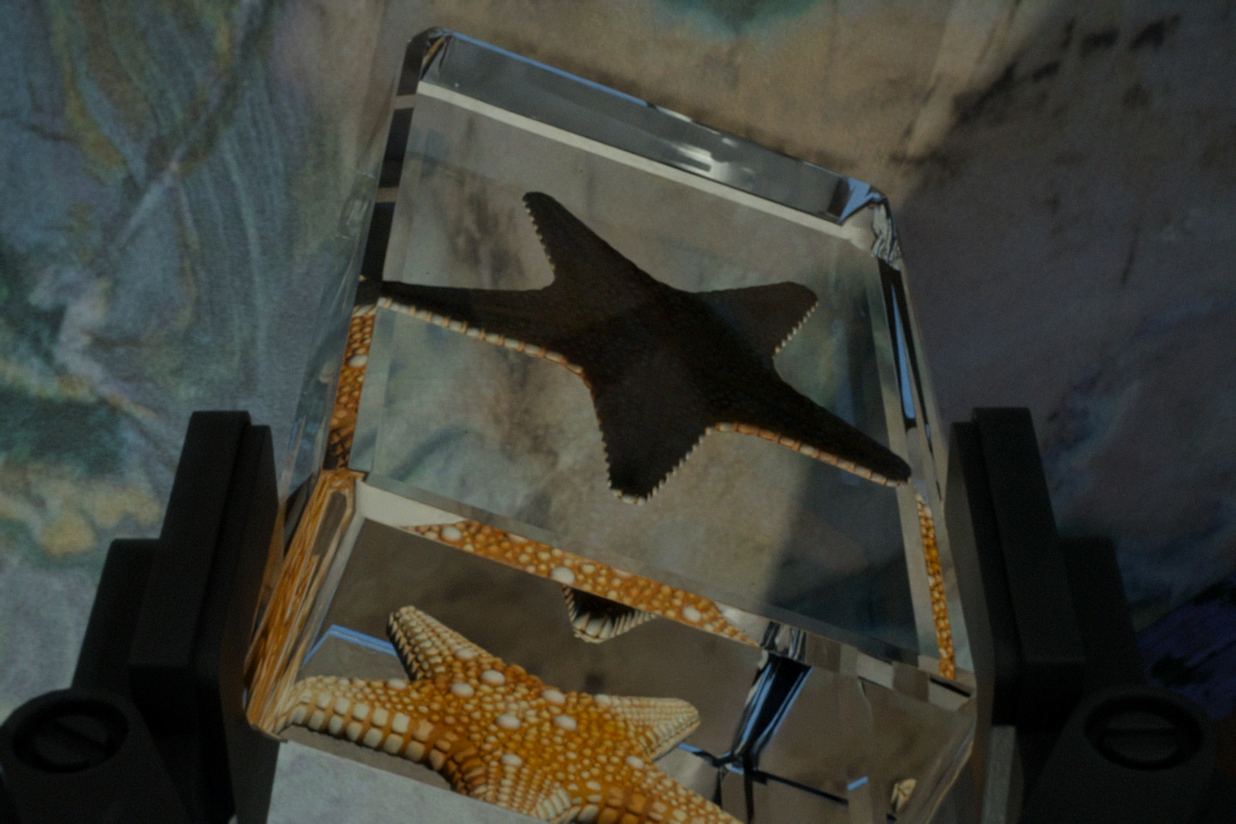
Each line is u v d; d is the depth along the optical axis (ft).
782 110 1.024
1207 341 1.074
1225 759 1.065
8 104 1.021
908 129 1.028
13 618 1.142
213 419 0.779
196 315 1.068
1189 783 0.650
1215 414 1.092
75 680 0.717
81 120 1.025
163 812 0.645
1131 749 0.664
